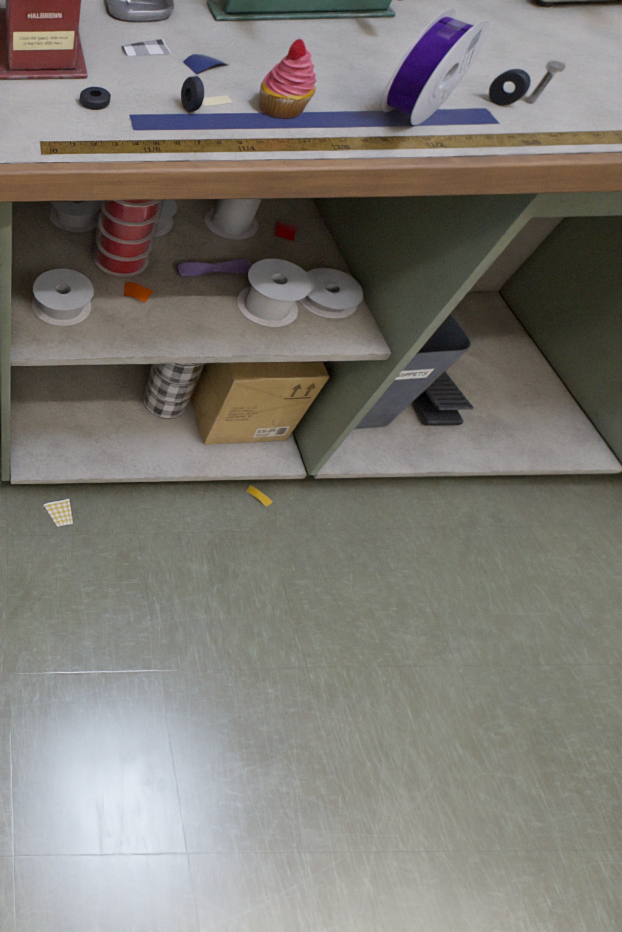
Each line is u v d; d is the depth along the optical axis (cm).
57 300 111.3
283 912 102.5
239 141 74.6
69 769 114.7
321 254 124.2
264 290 108.8
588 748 116.3
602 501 146.0
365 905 103.1
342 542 140.4
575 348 150.8
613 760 115.1
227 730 118.3
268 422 137.7
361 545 140.0
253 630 129.2
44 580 135.9
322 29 91.9
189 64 85.5
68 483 150.0
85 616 131.2
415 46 70.1
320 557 138.4
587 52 86.6
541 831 108.9
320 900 103.4
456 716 119.4
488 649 126.6
